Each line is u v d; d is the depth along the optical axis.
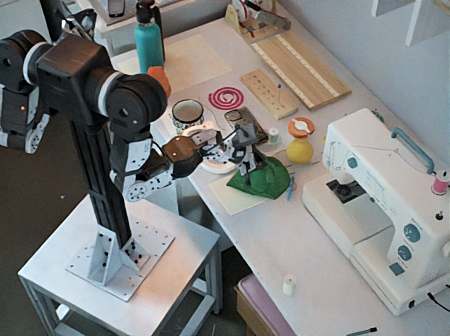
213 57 2.075
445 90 1.664
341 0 1.914
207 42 2.123
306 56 2.041
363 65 1.947
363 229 1.555
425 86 1.728
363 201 1.607
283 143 1.837
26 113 1.494
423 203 1.337
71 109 1.382
